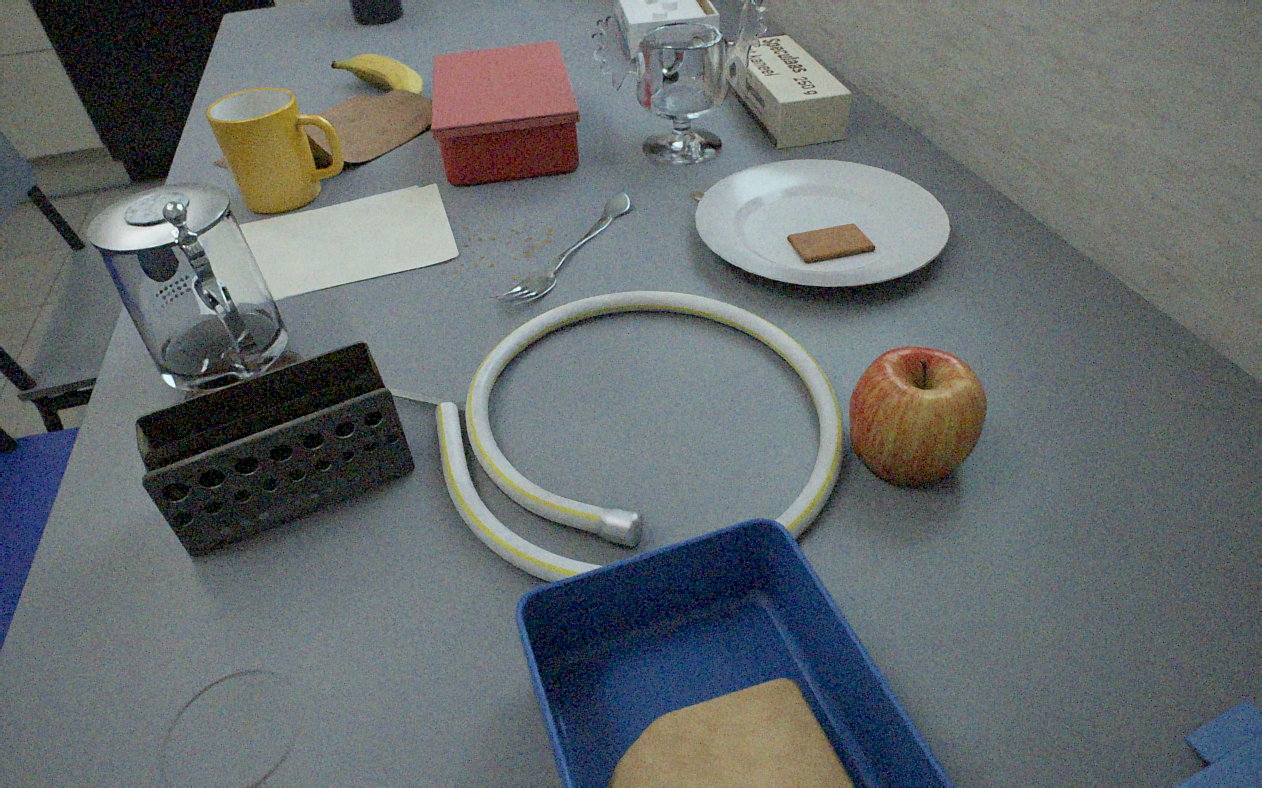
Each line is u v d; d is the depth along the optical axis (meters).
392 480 0.510
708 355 0.584
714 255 0.683
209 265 0.510
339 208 0.785
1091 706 0.374
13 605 0.805
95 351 1.117
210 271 0.512
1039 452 0.495
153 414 0.466
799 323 0.606
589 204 0.762
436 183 0.814
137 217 0.529
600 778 0.360
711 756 0.337
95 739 0.391
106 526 0.495
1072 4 0.671
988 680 0.387
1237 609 0.407
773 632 0.410
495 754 0.374
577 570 0.432
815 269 0.649
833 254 0.656
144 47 2.277
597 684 0.395
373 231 0.746
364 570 0.458
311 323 0.644
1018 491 0.473
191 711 0.399
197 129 0.961
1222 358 0.548
